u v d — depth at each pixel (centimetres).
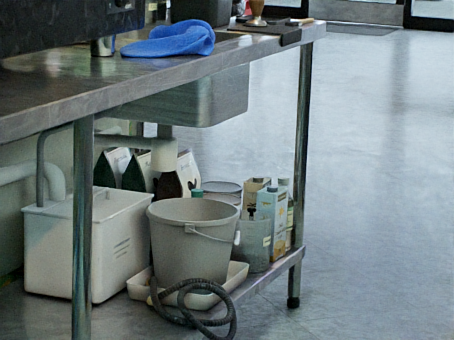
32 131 211.1
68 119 222.2
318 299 378.9
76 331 243.9
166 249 314.8
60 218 308.5
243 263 334.3
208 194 355.1
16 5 224.2
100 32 255.2
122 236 317.1
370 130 639.8
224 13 333.6
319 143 603.5
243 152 577.5
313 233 449.4
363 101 723.5
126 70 254.4
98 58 269.3
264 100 714.7
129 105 305.1
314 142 605.4
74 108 223.8
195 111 298.8
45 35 235.0
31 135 333.0
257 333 348.7
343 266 412.3
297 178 361.2
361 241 441.7
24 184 331.7
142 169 348.4
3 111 206.6
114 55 274.6
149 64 263.5
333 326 356.4
